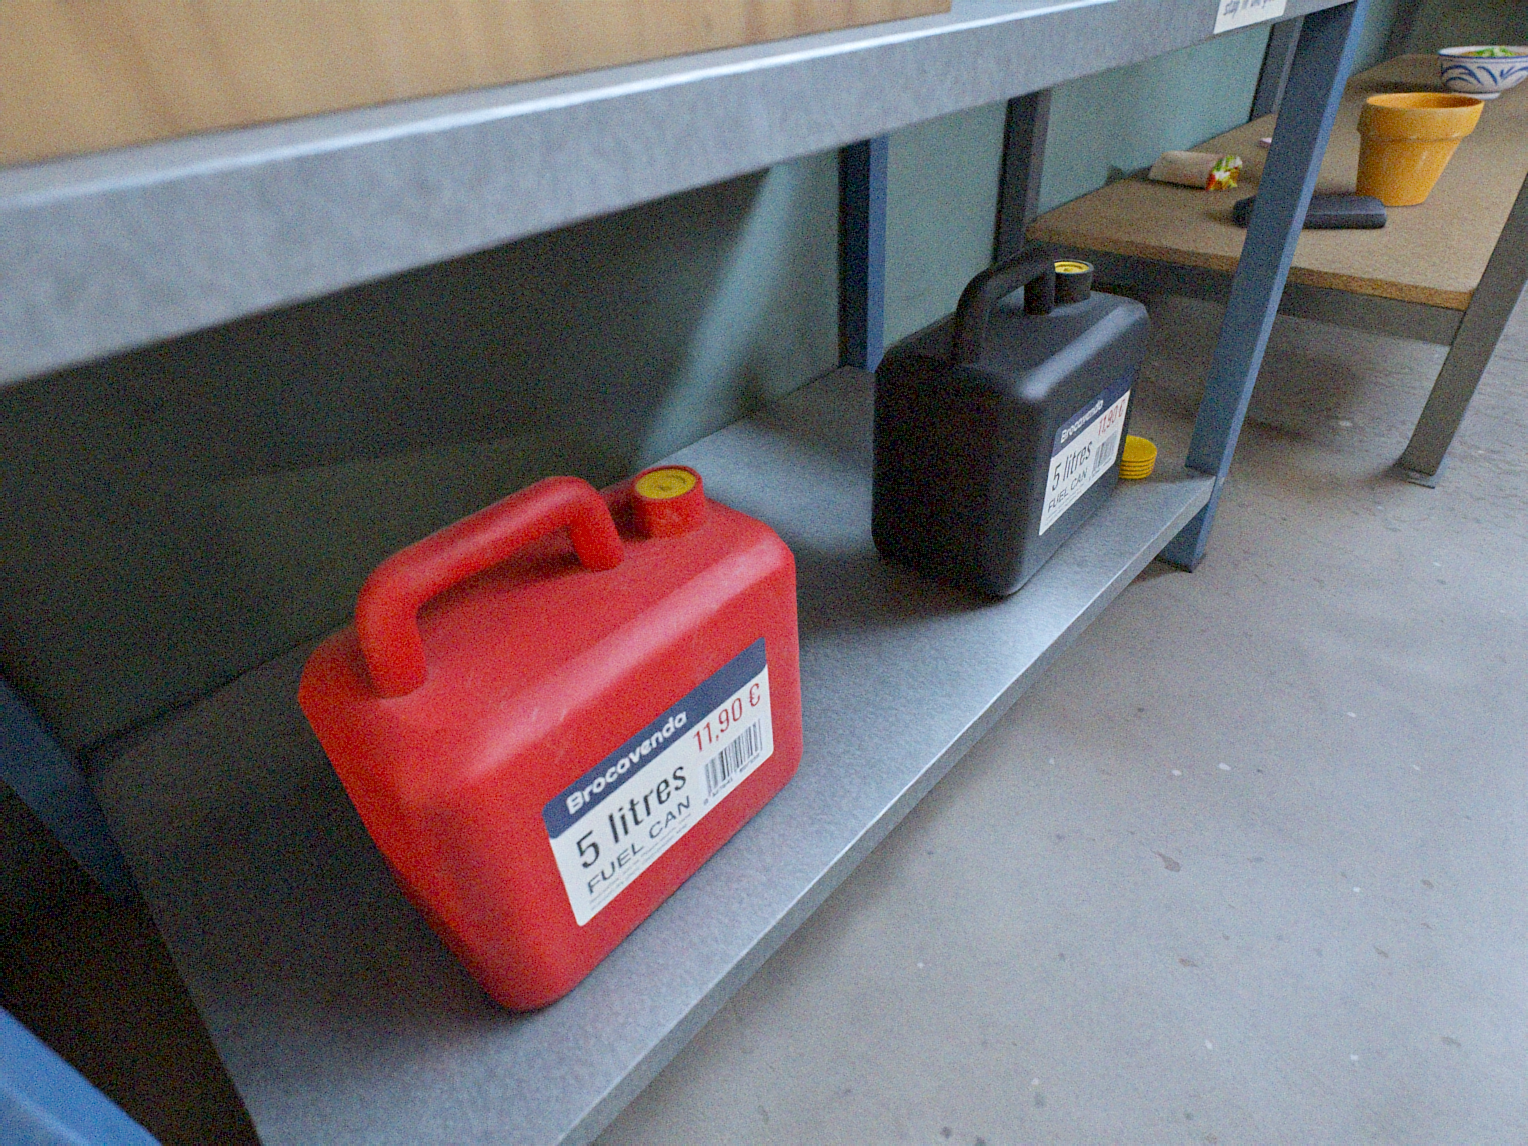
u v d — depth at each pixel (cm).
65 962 63.5
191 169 16.6
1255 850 65.0
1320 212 115.9
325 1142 41.7
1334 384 127.5
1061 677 81.3
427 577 37.0
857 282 107.1
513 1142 41.2
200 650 68.5
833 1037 55.8
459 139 20.0
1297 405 122.8
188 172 16.6
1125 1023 55.4
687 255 89.2
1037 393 61.3
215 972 49.2
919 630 69.7
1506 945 58.0
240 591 69.0
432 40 22.3
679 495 46.6
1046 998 57.0
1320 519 99.6
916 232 116.5
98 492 59.4
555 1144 41.0
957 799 70.6
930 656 67.1
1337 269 103.7
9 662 59.4
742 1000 58.1
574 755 39.1
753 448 96.9
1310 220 116.5
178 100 19.0
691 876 52.4
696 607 43.2
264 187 17.5
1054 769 72.5
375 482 73.8
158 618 65.3
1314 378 129.5
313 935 50.8
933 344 67.8
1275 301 76.9
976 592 71.8
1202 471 87.0
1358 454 110.9
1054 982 57.8
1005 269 63.8
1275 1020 55.0
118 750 64.2
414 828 36.2
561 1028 45.4
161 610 65.2
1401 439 113.3
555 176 22.1
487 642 41.2
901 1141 50.7
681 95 23.9
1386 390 124.9
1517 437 111.9
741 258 94.9
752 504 87.1
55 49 17.3
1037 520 68.8
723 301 95.4
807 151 28.2
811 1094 53.1
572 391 85.2
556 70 25.0
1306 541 96.3
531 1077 43.5
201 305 17.5
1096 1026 55.4
